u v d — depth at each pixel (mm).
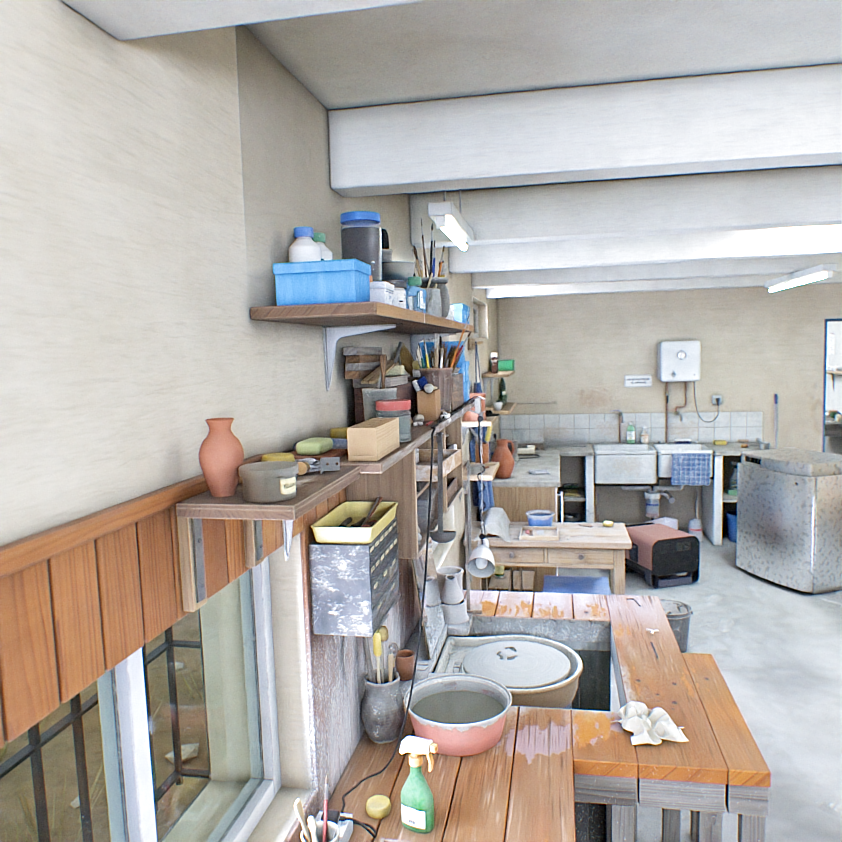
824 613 4855
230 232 1354
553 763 1969
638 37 1534
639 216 2850
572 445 7141
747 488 5645
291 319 1463
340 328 1887
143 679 1190
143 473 1059
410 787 1704
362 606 1704
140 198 1059
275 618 1728
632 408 7165
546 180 1936
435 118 1884
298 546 1698
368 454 1435
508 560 4329
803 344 6813
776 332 6847
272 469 1069
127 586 995
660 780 1953
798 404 6874
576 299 7162
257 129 1482
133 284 1040
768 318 6848
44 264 857
